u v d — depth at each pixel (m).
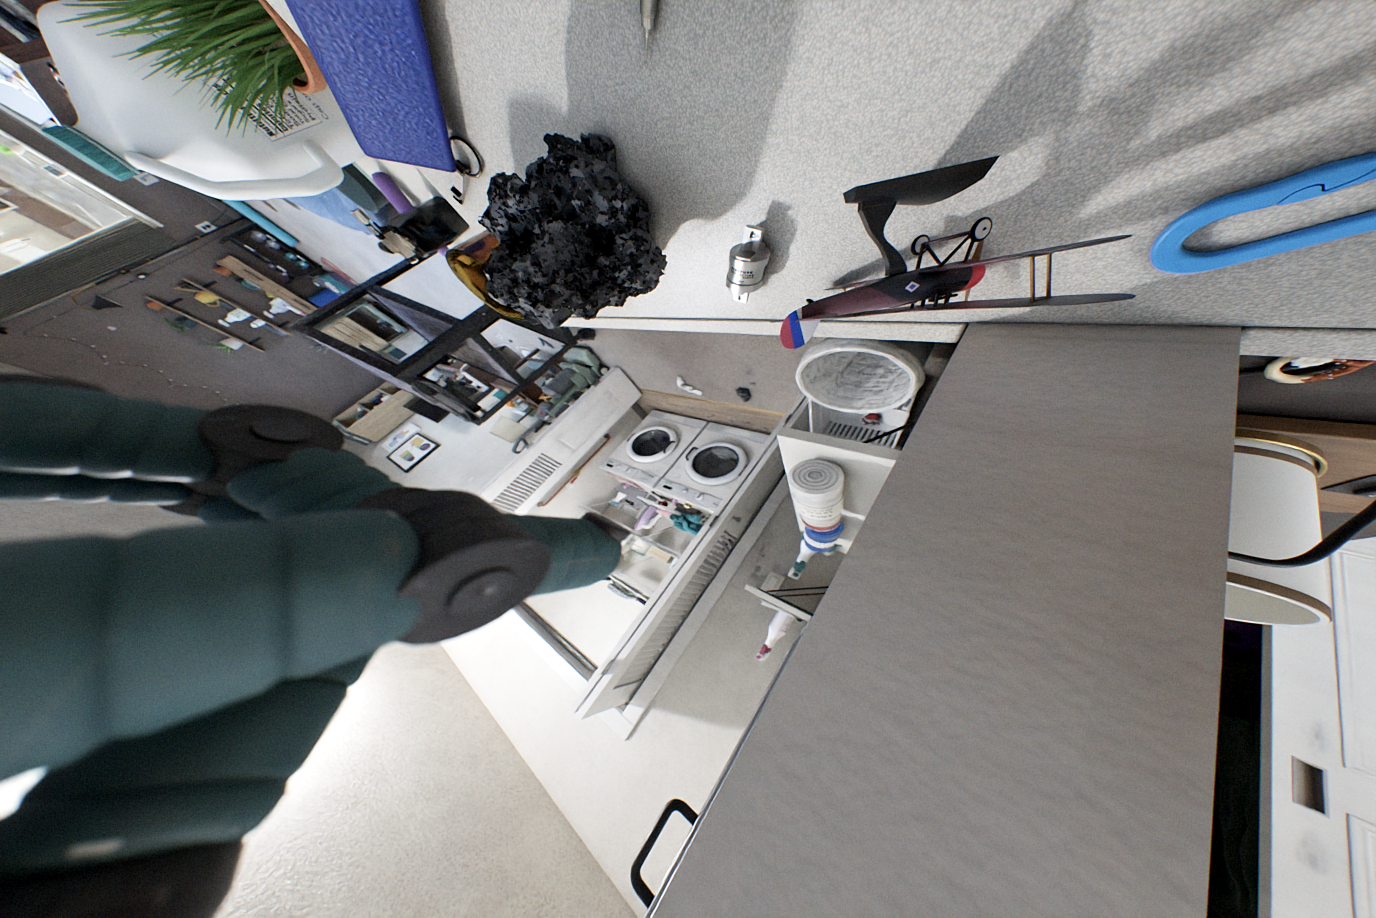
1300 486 0.254
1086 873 0.090
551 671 1.505
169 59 0.260
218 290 3.195
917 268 0.181
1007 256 0.138
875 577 0.148
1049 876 0.091
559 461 2.341
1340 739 0.816
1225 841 0.932
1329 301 0.143
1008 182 0.153
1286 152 0.116
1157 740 0.099
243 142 0.341
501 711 1.468
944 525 0.152
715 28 0.150
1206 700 0.100
